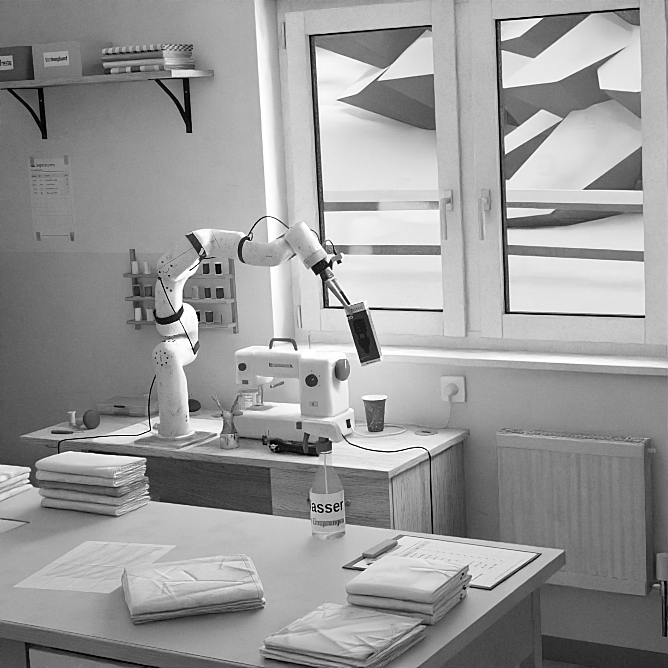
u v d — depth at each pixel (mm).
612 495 4292
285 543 2959
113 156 5159
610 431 4365
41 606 2655
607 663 4488
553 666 4536
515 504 4455
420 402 4683
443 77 4578
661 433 4284
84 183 5247
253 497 4831
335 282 4348
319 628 2386
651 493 4293
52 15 5197
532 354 4534
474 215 4622
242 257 4330
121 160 5144
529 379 4473
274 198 4903
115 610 2612
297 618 2522
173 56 4773
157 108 5027
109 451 4606
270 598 2632
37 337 5483
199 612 2556
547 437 4366
